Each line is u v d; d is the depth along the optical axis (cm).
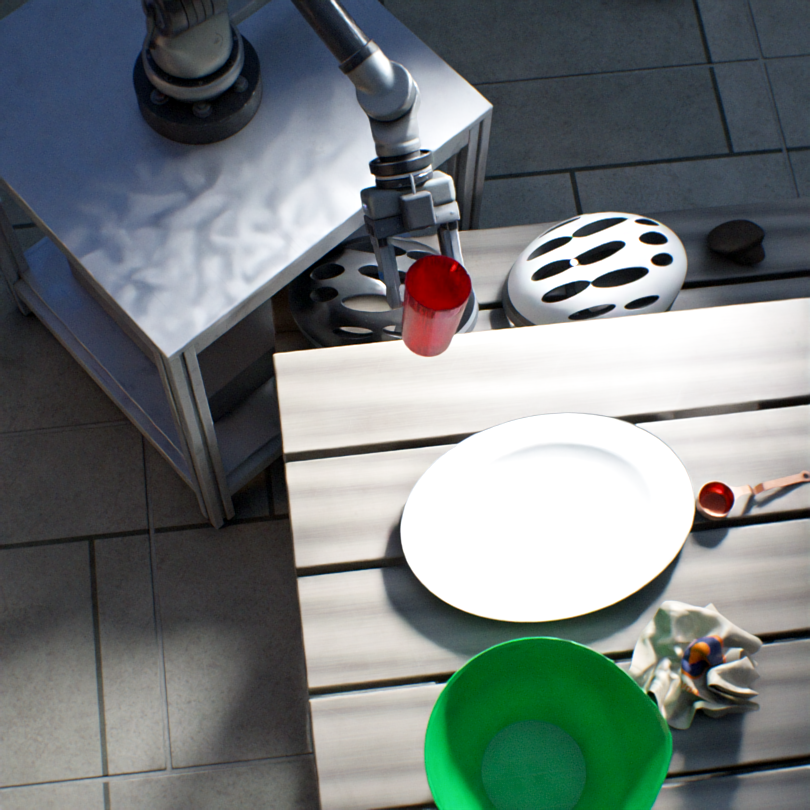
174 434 256.6
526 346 198.9
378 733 180.5
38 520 266.6
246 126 215.3
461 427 194.7
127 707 254.8
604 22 305.8
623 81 300.8
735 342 199.4
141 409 258.3
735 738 180.5
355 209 210.6
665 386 197.0
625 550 187.6
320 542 189.0
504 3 307.3
